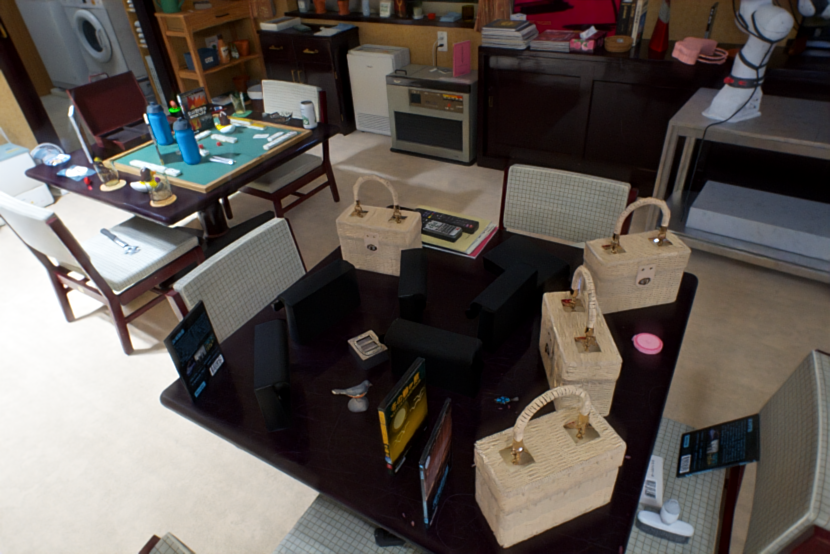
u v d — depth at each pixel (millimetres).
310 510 1247
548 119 3059
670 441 1329
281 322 1186
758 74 2021
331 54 3652
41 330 2354
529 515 850
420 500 959
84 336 2302
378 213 1505
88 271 1947
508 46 2926
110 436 1855
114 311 2075
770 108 2190
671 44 2772
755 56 2029
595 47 2756
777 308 2165
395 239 1445
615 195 1730
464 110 3250
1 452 1831
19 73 3325
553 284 1393
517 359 1225
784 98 2270
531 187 1870
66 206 3338
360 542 1172
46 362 2184
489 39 2971
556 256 1427
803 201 2341
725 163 2665
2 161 3075
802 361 1110
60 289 2306
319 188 2985
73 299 2528
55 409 1973
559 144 3104
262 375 1056
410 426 1004
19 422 1934
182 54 4149
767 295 2234
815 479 862
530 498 818
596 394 1046
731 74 2134
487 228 1677
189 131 2167
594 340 1035
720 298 2237
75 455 1800
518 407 1114
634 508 928
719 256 2476
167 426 1874
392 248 1467
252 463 1728
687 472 1229
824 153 1906
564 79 2893
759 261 2226
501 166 3336
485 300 1198
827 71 2264
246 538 1527
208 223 2604
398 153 3681
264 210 3130
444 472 948
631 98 2737
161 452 1786
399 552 1148
